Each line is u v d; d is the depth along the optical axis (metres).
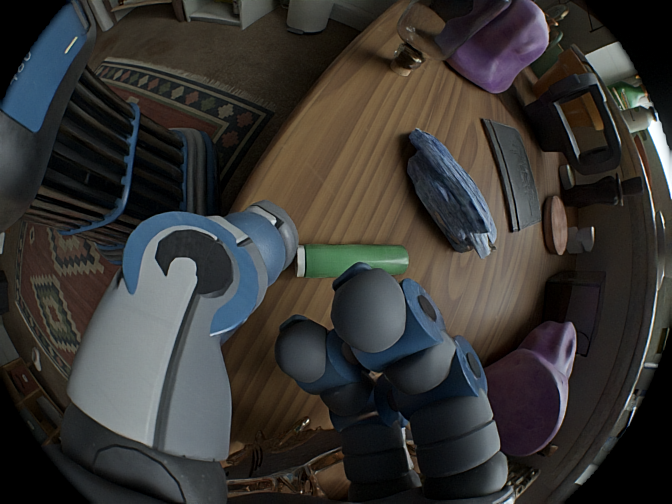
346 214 0.108
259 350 0.095
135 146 0.327
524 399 0.071
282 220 0.065
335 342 0.068
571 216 0.197
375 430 0.052
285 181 0.101
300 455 0.068
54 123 0.083
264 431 0.092
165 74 0.716
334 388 0.063
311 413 0.099
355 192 0.109
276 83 0.860
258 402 0.093
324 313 0.103
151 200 0.411
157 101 0.714
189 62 0.753
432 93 0.127
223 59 0.798
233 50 0.810
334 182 0.107
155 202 0.428
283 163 0.101
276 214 0.066
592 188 0.130
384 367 0.054
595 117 0.098
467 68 0.124
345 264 0.091
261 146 0.839
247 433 0.090
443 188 0.100
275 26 0.865
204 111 0.776
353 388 0.060
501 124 0.142
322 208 0.105
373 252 0.095
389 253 0.096
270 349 0.096
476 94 0.143
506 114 0.154
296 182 0.103
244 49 0.824
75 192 0.184
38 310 0.428
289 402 0.097
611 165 0.073
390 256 0.096
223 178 0.795
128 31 0.591
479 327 0.128
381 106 0.116
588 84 0.053
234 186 0.810
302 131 0.104
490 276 0.132
